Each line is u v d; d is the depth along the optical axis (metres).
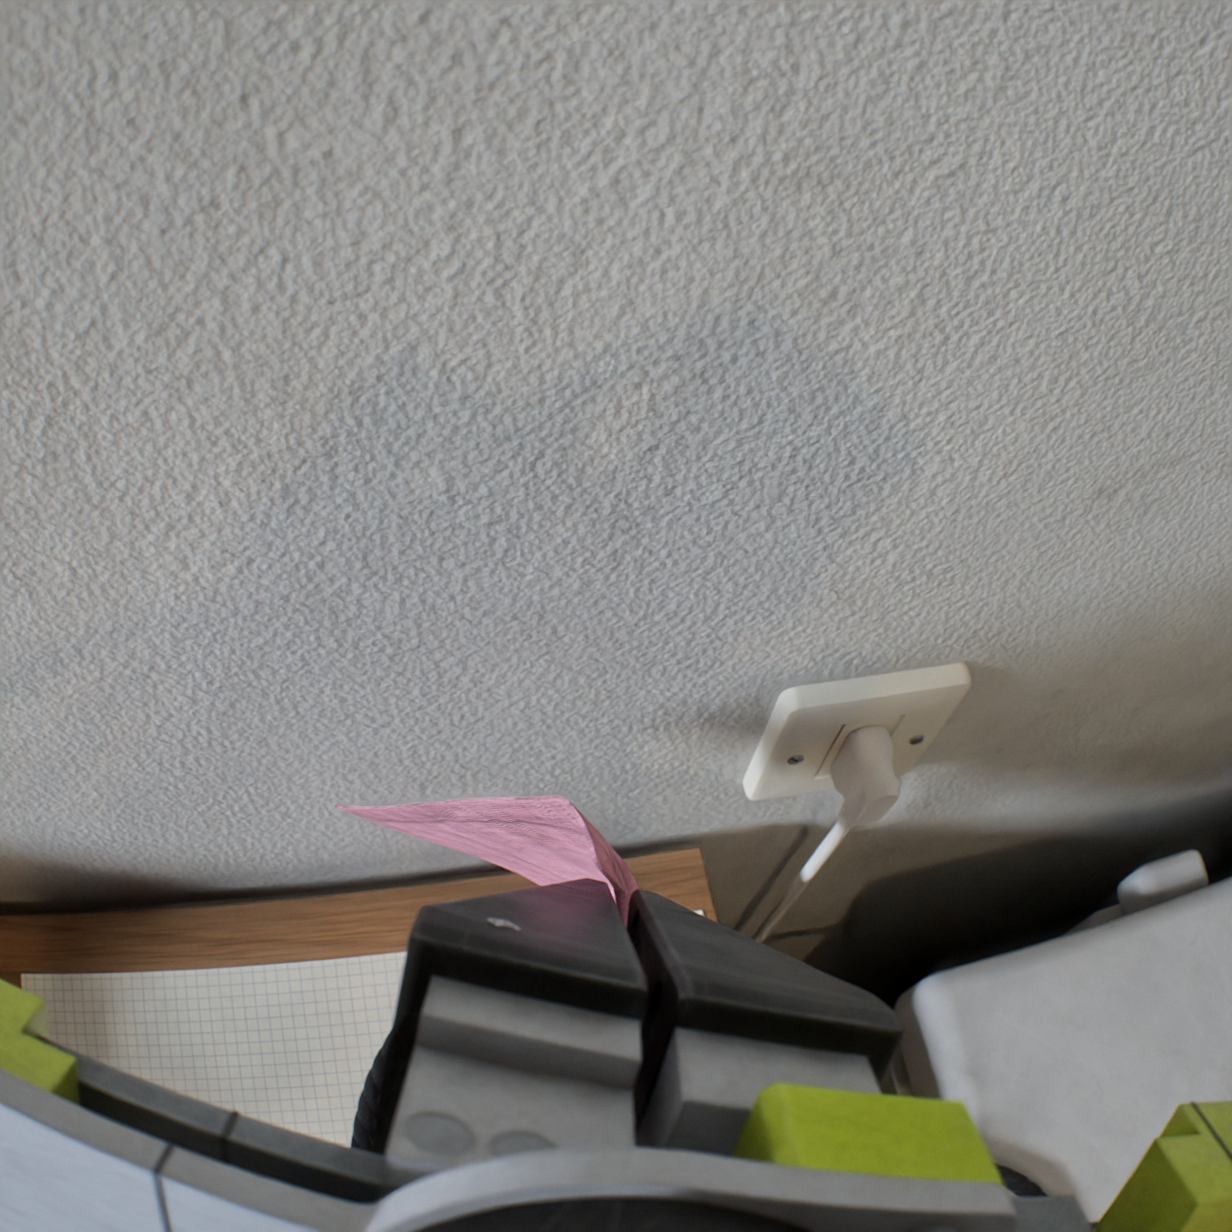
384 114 0.156
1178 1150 0.095
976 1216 0.075
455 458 0.233
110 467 0.210
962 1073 0.424
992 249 0.205
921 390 0.241
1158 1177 0.093
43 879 0.392
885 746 0.375
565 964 0.110
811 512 0.276
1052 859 0.661
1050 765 0.491
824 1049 0.111
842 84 0.165
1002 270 0.211
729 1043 0.109
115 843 0.371
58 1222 0.075
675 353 0.218
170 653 0.274
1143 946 0.458
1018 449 0.268
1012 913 0.784
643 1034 0.128
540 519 0.258
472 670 0.311
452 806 0.234
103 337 0.180
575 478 0.247
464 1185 0.075
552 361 0.214
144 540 0.233
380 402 0.214
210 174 0.157
